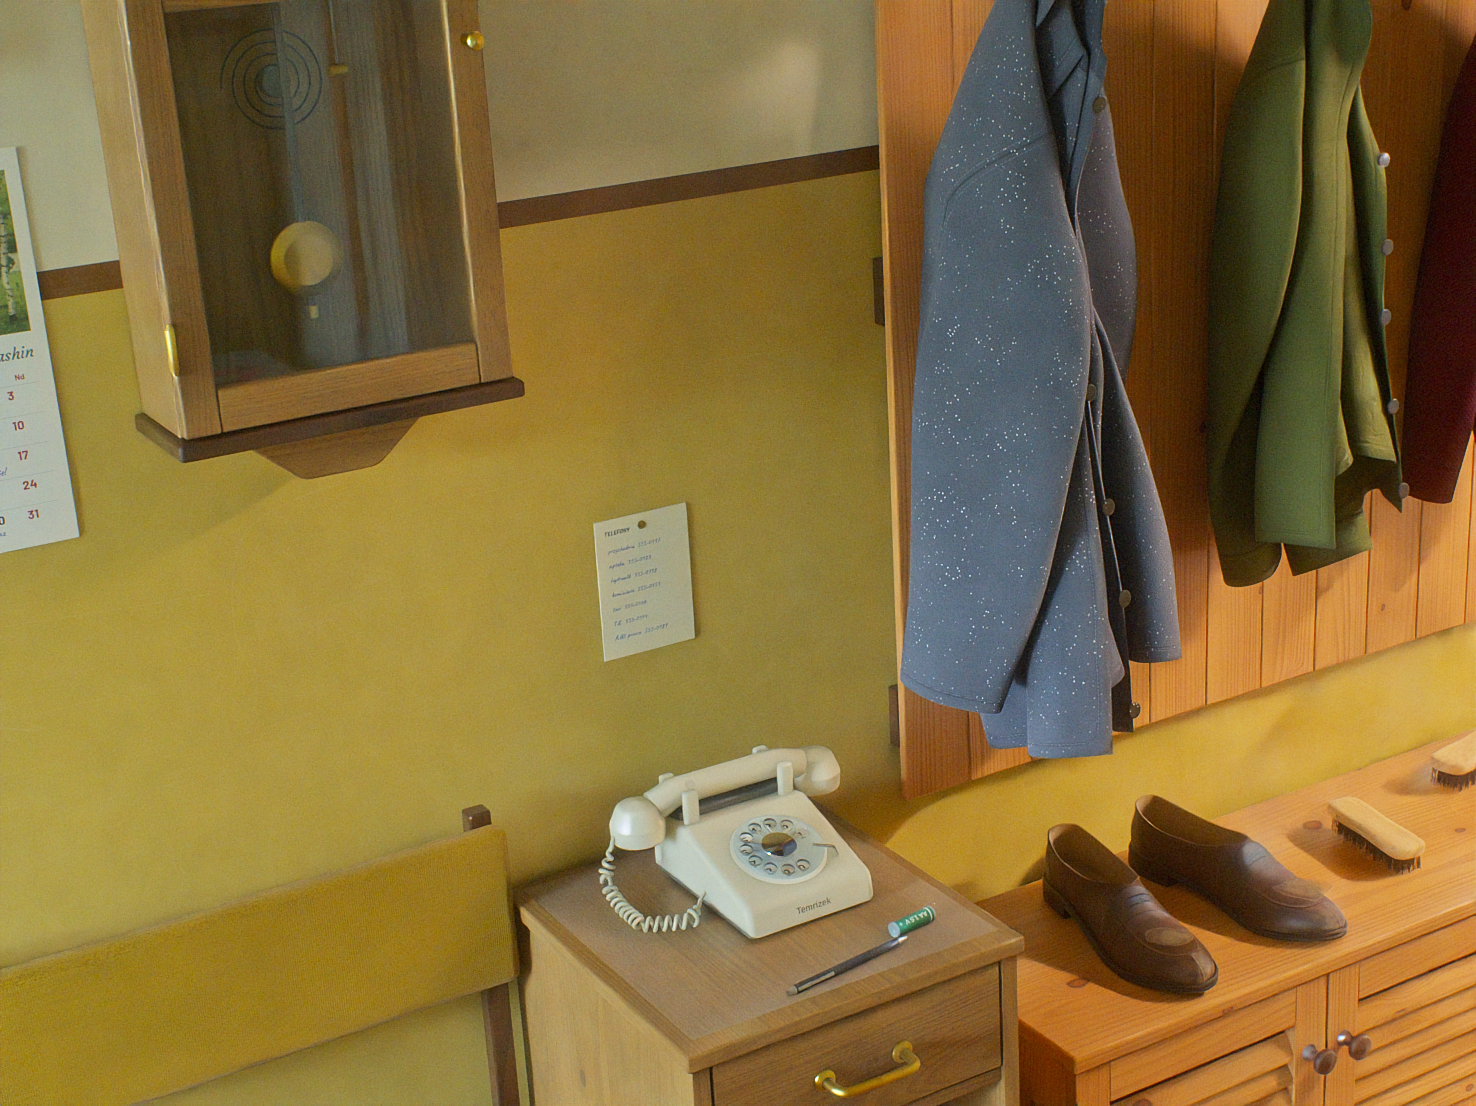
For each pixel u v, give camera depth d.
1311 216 2.356
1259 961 2.423
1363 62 2.333
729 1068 1.969
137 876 2.066
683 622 2.300
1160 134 2.418
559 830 2.291
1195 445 2.562
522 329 2.122
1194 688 2.663
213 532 2.017
